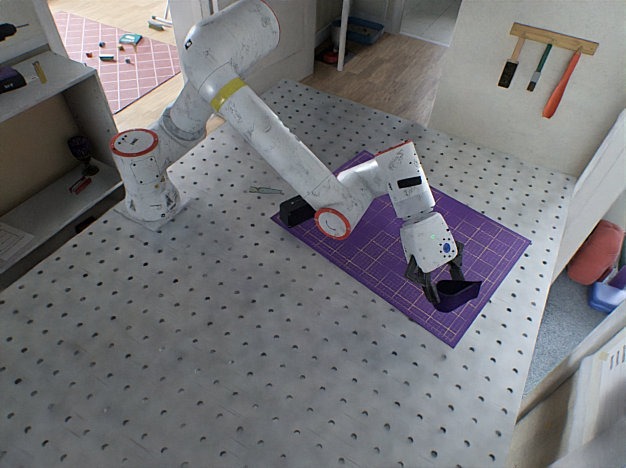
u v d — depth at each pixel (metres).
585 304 2.192
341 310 1.055
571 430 0.859
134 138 1.105
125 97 3.233
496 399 0.926
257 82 3.126
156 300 1.047
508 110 1.843
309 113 1.622
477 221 1.280
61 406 0.871
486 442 0.866
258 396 0.905
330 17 3.999
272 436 0.853
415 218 0.910
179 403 0.887
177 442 0.838
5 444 0.820
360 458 0.835
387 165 0.845
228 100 0.797
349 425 0.875
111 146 1.079
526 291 1.121
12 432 0.835
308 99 1.687
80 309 1.021
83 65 1.762
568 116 1.741
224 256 1.148
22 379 0.904
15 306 1.017
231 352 0.967
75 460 0.808
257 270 1.123
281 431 0.861
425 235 0.859
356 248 1.186
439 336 1.017
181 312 1.029
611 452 0.674
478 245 1.216
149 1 4.457
